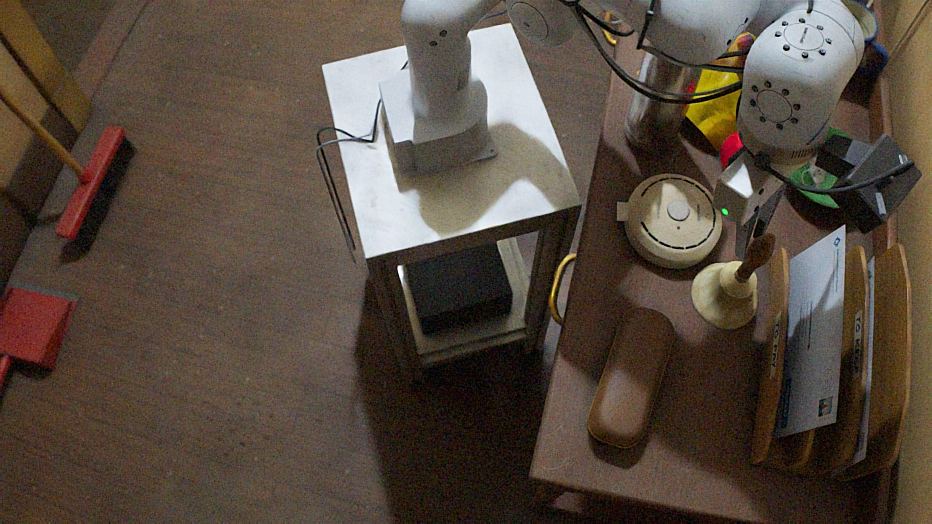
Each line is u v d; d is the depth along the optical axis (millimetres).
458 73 897
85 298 1716
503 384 1603
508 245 1575
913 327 789
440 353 1493
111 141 1780
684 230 839
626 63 988
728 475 759
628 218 861
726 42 543
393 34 2015
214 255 1753
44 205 1831
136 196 1830
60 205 1829
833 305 727
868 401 668
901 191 519
